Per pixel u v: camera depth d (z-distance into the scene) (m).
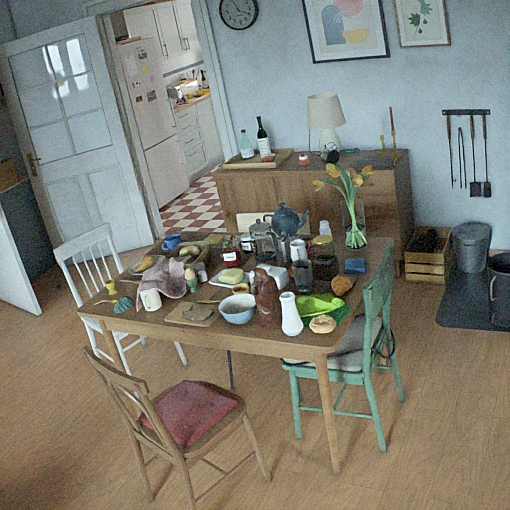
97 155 4.534
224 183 3.866
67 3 4.192
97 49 4.153
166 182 5.756
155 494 2.334
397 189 3.312
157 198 5.643
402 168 3.412
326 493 2.171
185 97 6.213
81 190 4.643
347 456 2.335
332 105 3.438
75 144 4.482
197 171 6.426
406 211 3.545
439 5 2.963
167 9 6.060
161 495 2.323
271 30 3.566
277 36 3.570
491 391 2.476
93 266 4.798
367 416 2.257
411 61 3.244
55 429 2.861
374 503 2.067
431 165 3.527
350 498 2.119
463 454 2.179
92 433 2.787
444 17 2.987
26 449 2.738
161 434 1.830
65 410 3.005
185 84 6.560
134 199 4.747
